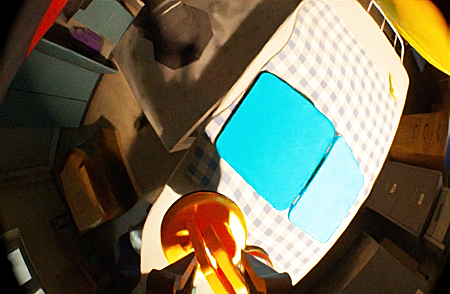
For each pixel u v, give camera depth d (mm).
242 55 428
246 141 262
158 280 76
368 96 255
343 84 261
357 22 246
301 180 229
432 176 424
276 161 244
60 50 515
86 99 1154
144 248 317
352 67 256
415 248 426
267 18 415
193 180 294
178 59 435
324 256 1141
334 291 890
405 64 940
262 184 246
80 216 842
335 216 256
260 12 416
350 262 969
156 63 451
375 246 822
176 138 455
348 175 240
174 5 299
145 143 1230
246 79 280
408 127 812
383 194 898
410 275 329
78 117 1154
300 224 241
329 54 261
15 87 294
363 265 816
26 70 356
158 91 454
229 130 273
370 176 262
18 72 281
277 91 255
